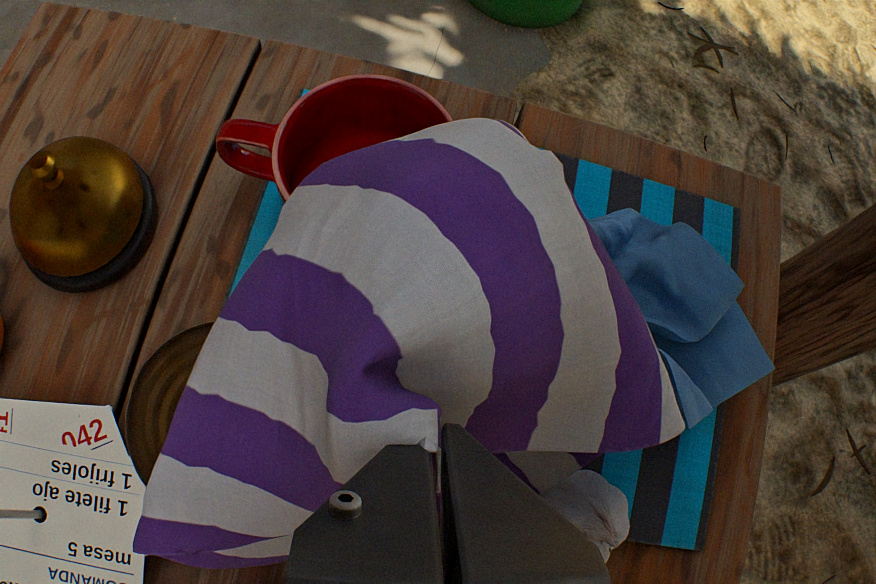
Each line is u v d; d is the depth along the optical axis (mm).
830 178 1640
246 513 207
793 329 608
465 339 164
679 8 1753
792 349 624
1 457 289
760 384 376
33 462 291
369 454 153
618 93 1626
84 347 337
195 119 387
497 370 177
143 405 234
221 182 377
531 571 111
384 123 369
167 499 209
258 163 353
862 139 1711
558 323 185
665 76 1673
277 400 196
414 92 335
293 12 1590
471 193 171
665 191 405
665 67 1683
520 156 188
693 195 407
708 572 337
